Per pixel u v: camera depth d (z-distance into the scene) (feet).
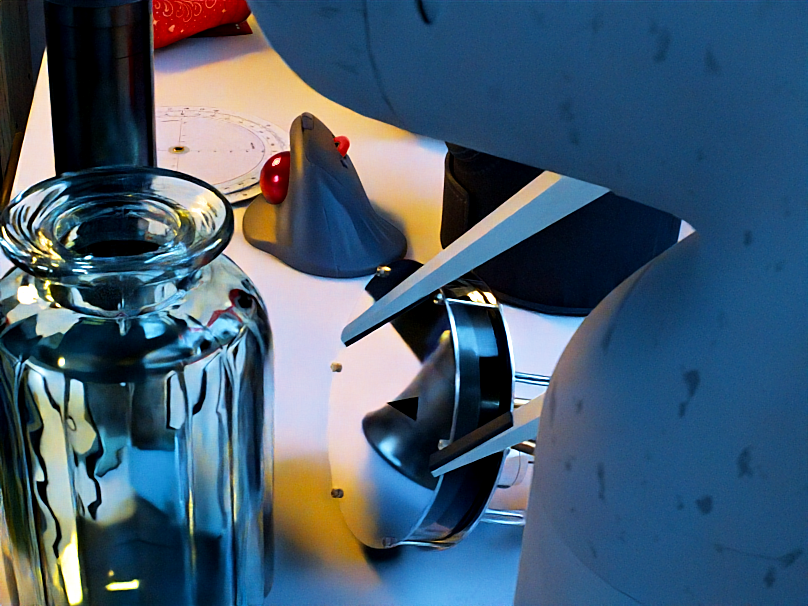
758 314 0.676
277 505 1.699
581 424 0.800
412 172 2.612
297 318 2.104
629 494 0.767
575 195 1.263
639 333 0.770
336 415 1.717
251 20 3.361
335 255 2.222
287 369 1.976
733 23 0.602
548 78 0.675
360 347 1.676
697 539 0.745
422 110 0.757
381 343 1.619
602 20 0.634
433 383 1.478
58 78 1.487
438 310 1.491
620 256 2.116
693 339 0.717
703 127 0.641
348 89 0.776
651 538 0.765
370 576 1.594
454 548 1.650
